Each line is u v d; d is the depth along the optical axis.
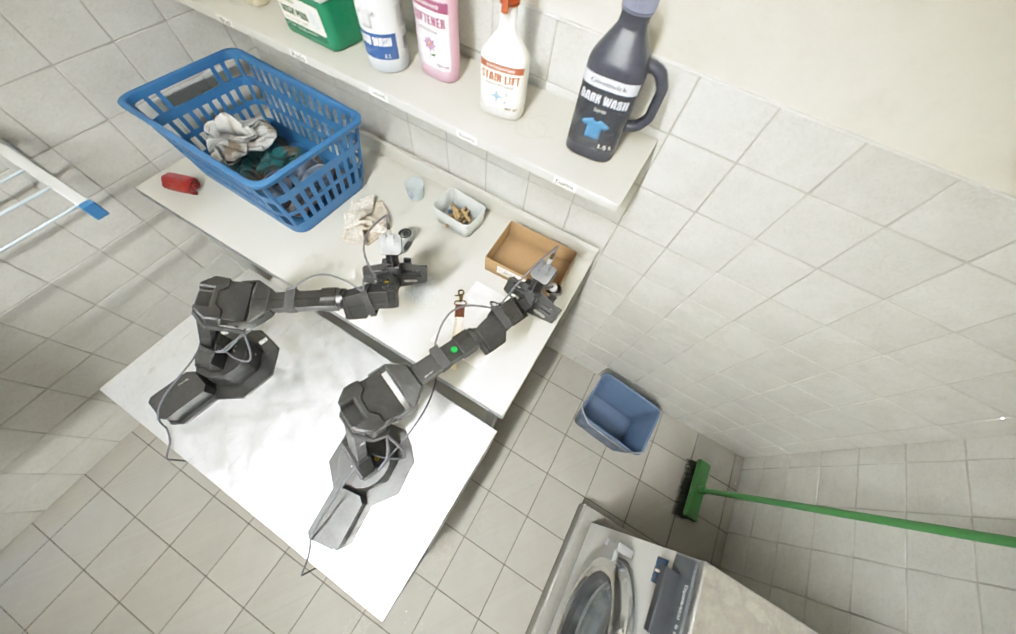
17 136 0.899
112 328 1.308
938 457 1.019
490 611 1.411
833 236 0.751
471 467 0.945
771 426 1.436
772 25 0.560
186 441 0.908
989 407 0.872
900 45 0.510
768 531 1.423
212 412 0.946
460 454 0.957
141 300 1.347
